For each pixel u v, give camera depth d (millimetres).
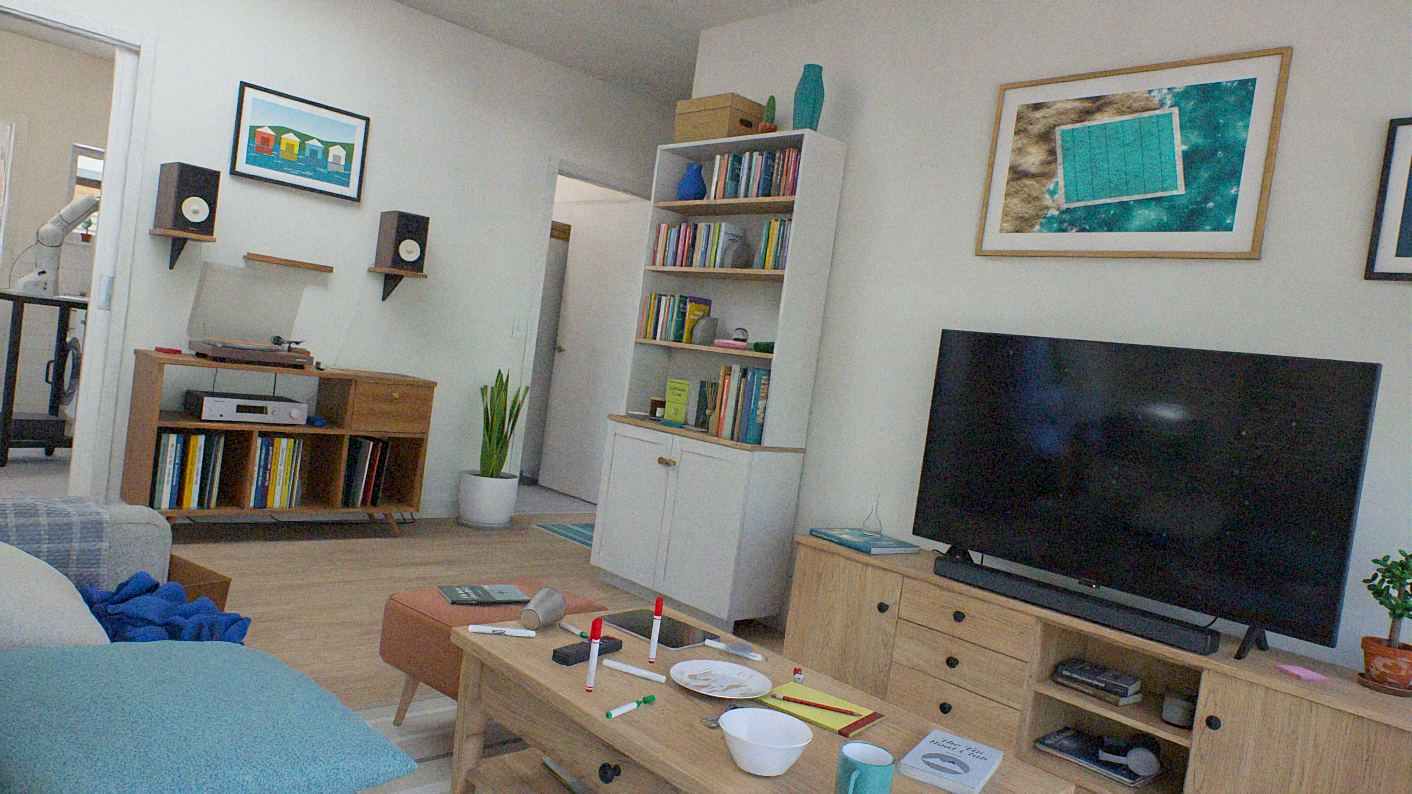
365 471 4425
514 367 5393
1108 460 2708
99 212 3966
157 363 3761
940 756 1592
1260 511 2416
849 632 3087
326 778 1122
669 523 3896
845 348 3719
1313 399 2349
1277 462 2396
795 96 3745
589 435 6381
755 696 1766
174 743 1023
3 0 3621
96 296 3991
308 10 4396
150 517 1900
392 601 2401
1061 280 3091
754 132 4060
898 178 3593
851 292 3718
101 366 4034
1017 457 2912
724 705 1748
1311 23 2616
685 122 4152
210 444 3993
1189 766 2316
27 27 6145
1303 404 2364
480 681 1959
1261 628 2397
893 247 3587
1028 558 2862
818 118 3746
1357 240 2501
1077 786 2543
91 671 1117
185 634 1540
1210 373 2527
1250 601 2417
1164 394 2609
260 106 4281
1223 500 2481
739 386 3687
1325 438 2324
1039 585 2640
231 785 1029
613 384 6230
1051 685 2654
